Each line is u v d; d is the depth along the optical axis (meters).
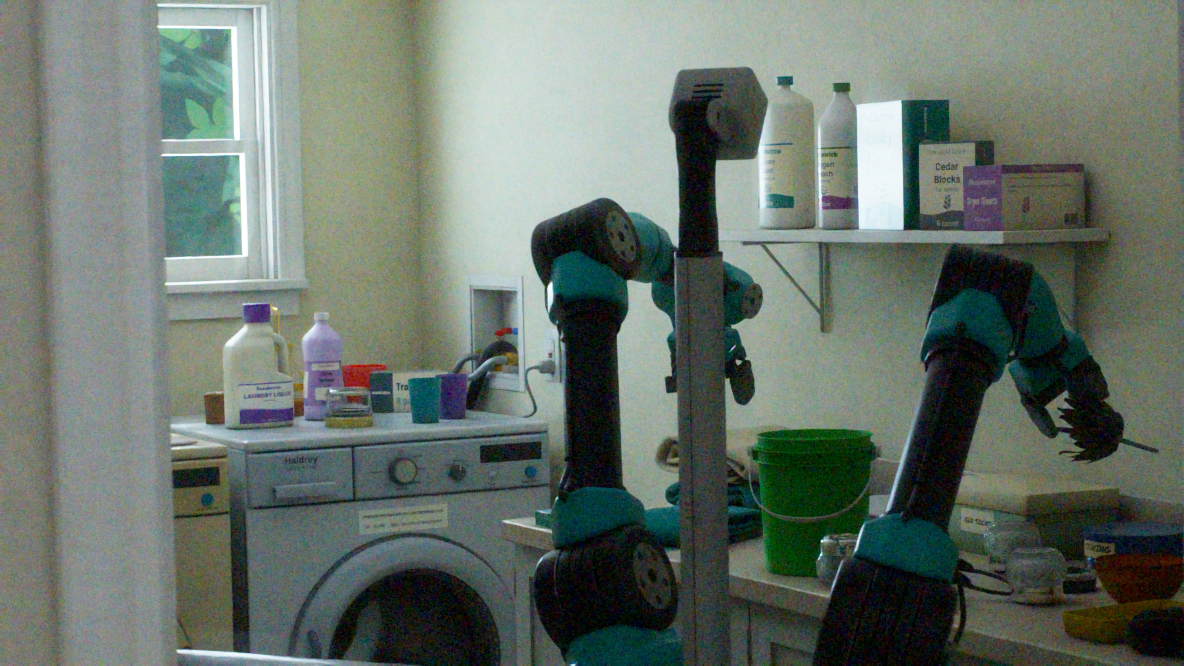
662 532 4.045
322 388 5.631
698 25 4.989
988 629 3.233
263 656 4.199
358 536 5.318
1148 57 3.827
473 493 5.437
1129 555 3.393
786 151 4.485
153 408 1.589
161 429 1.709
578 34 5.432
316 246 6.084
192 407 5.955
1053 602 3.415
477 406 5.953
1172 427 3.814
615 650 2.892
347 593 5.258
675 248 3.376
